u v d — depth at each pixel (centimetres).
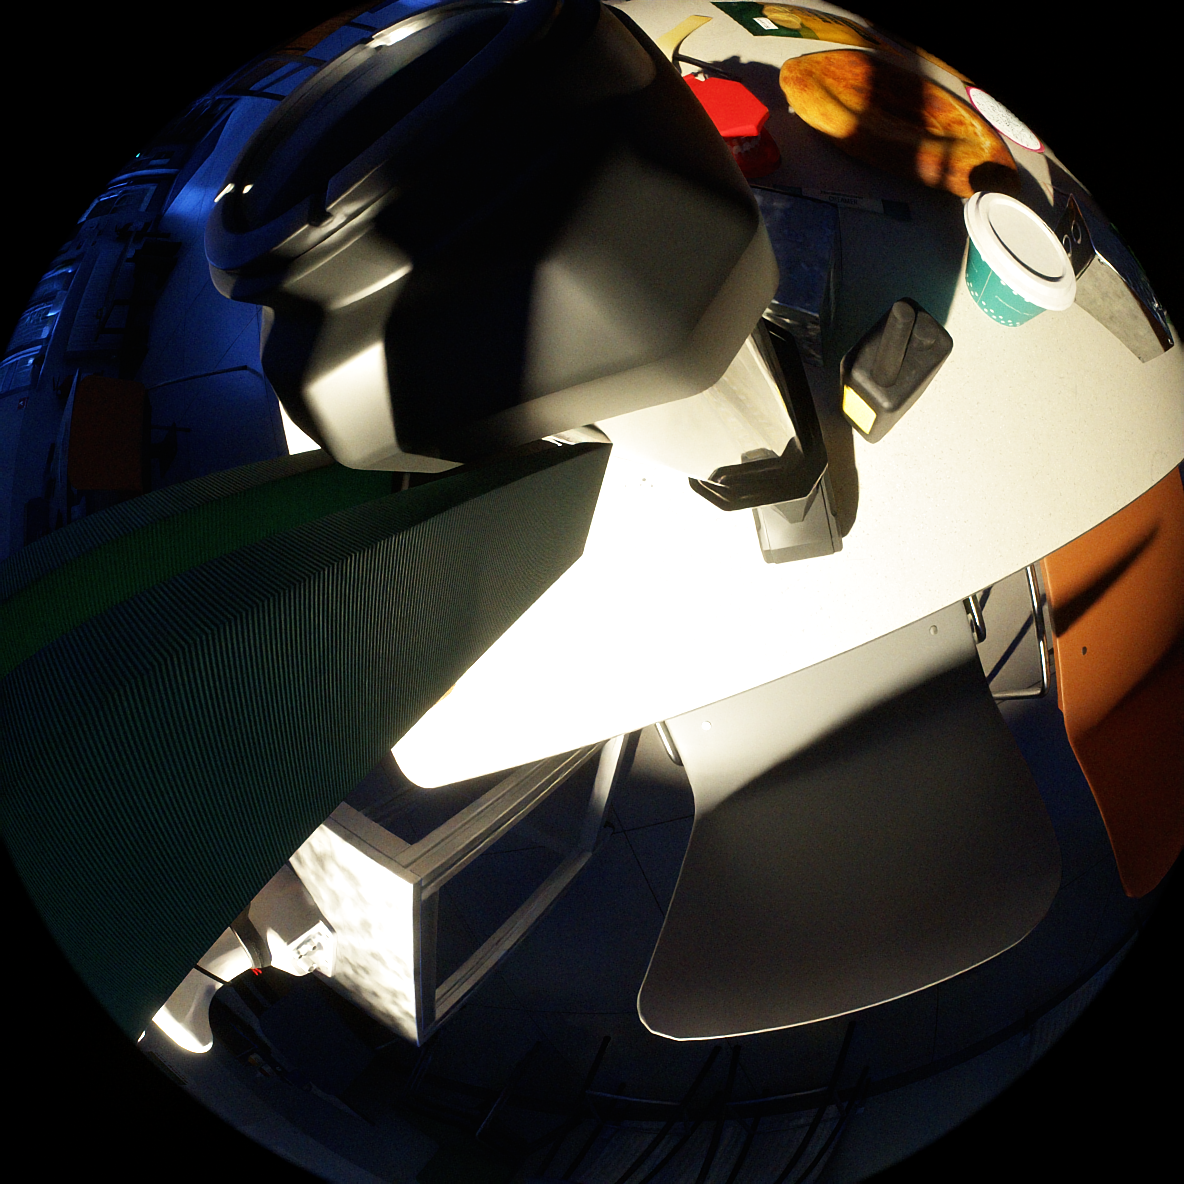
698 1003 37.5
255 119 172.6
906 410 27.4
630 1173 71.5
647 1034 134.0
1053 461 25.9
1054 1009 60.8
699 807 67.8
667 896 124.2
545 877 137.0
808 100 23.6
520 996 150.5
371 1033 205.5
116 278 171.9
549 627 41.7
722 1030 33.0
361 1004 59.9
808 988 33.1
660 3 26.4
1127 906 61.7
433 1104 124.6
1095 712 45.6
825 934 38.2
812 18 17.2
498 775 137.4
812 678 63.4
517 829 120.4
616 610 39.5
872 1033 105.1
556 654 41.7
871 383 20.9
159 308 206.3
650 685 39.3
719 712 68.2
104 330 187.4
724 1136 103.3
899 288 28.6
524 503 5.3
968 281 25.2
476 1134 103.8
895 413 21.5
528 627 42.3
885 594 32.4
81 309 163.5
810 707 63.8
